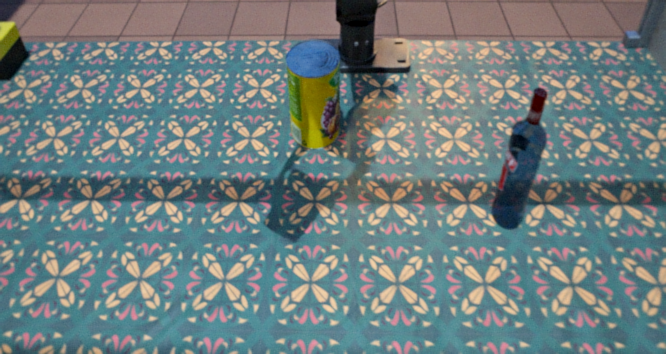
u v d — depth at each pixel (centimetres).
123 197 62.6
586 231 57.6
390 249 56.6
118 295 53.3
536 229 58.0
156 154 67.7
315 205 61.2
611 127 69.5
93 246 57.7
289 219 59.8
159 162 66.7
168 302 52.6
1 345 49.7
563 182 62.8
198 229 59.0
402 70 78.5
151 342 49.7
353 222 59.3
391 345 49.0
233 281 54.2
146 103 75.2
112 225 59.7
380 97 74.9
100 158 67.4
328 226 59.0
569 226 58.2
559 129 69.4
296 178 64.2
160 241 58.0
